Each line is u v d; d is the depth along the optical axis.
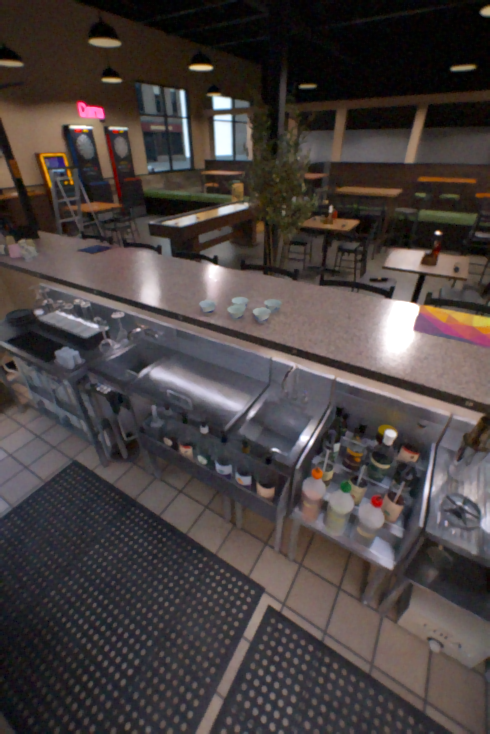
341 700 1.233
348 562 1.646
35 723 1.190
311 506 1.314
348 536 1.332
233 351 1.664
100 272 2.164
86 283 1.995
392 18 9.710
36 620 1.455
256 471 1.357
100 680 1.284
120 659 1.336
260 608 1.486
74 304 2.280
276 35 2.745
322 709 1.220
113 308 2.048
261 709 1.216
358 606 1.490
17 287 2.692
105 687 1.268
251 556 1.674
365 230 6.912
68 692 1.257
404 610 1.375
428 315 1.588
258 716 1.201
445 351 1.317
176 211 9.265
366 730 1.170
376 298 1.768
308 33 7.524
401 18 9.588
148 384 1.631
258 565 1.638
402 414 1.323
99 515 1.856
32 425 2.469
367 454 1.152
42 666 1.327
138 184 9.004
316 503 1.300
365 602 1.463
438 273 3.037
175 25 8.658
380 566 1.252
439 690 1.260
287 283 1.968
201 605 1.498
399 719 1.191
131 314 1.976
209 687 1.266
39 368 1.839
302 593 1.534
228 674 1.302
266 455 1.155
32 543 1.729
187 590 1.541
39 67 6.676
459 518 1.045
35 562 1.649
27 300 2.715
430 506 1.087
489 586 1.179
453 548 0.998
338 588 1.550
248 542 1.732
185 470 1.475
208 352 1.772
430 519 1.050
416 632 1.383
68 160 7.685
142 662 1.328
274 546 1.669
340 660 1.329
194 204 8.836
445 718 1.198
